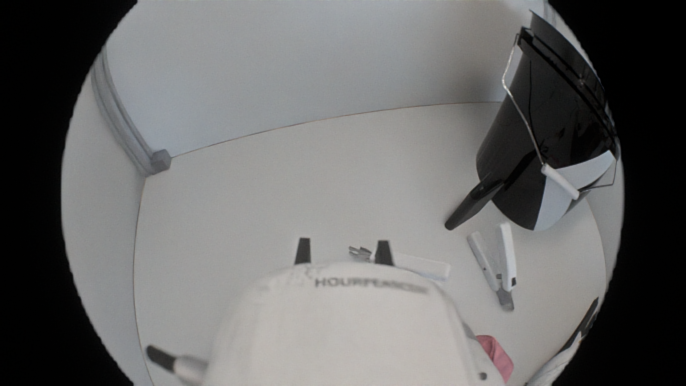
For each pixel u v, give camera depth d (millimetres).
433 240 385
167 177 449
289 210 412
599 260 326
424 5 345
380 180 449
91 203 234
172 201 416
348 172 458
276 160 472
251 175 452
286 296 51
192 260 354
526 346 267
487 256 344
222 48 329
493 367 111
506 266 291
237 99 428
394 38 404
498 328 296
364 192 434
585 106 158
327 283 54
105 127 283
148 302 301
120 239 312
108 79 232
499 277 323
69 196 155
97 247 231
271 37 345
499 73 528
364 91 503
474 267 357
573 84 168
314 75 438
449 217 408
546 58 197
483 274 349
